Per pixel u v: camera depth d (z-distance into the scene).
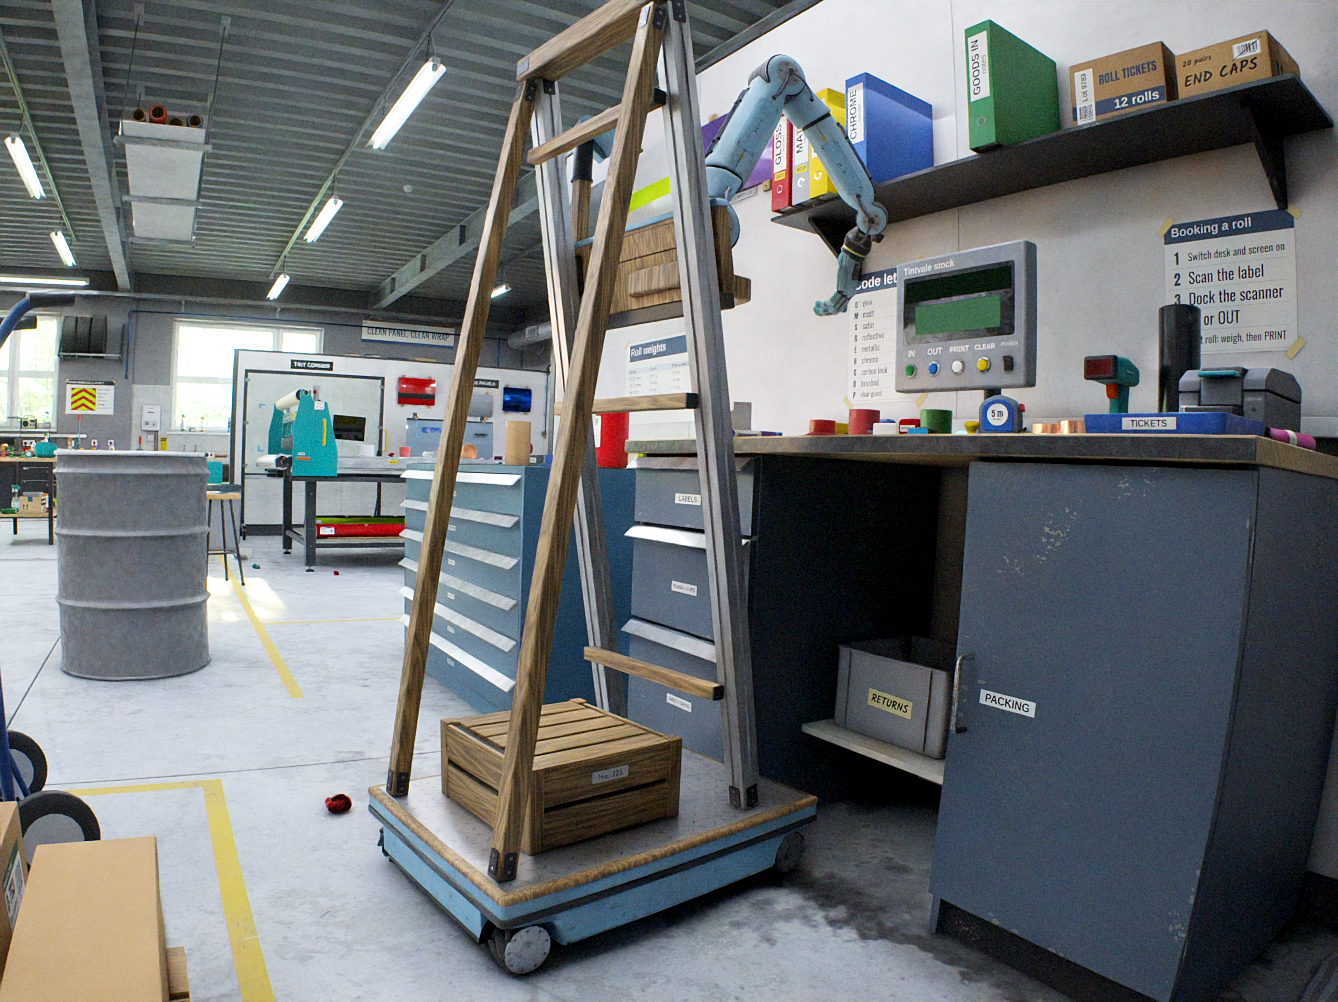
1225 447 0.956
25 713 2.315
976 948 1.362
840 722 1.974
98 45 4.562
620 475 2.623
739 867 1.557
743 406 1.960
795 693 1.982
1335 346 1.331
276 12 4.484
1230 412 1.203
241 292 12.072
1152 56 1.403
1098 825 1.138
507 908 1.223
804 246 2.667
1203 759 1.003
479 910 1.270
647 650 2.245
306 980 1.197
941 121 2.152
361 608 4.710
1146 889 1.060
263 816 1.810
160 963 0.756
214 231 9.327
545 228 1.734
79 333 10.276
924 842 1.840
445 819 1.503
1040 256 1.918
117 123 5.978
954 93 2.104
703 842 1.482
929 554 2.198
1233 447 0.947
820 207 2.244
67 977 0.694
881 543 2.094
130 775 1.948
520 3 4.539
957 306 1.765
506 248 10.540
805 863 1.739
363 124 6.287
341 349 13.011
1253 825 1.097
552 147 1.602
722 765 1.881
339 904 1.454
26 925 0.768
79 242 9.327
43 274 10.455
